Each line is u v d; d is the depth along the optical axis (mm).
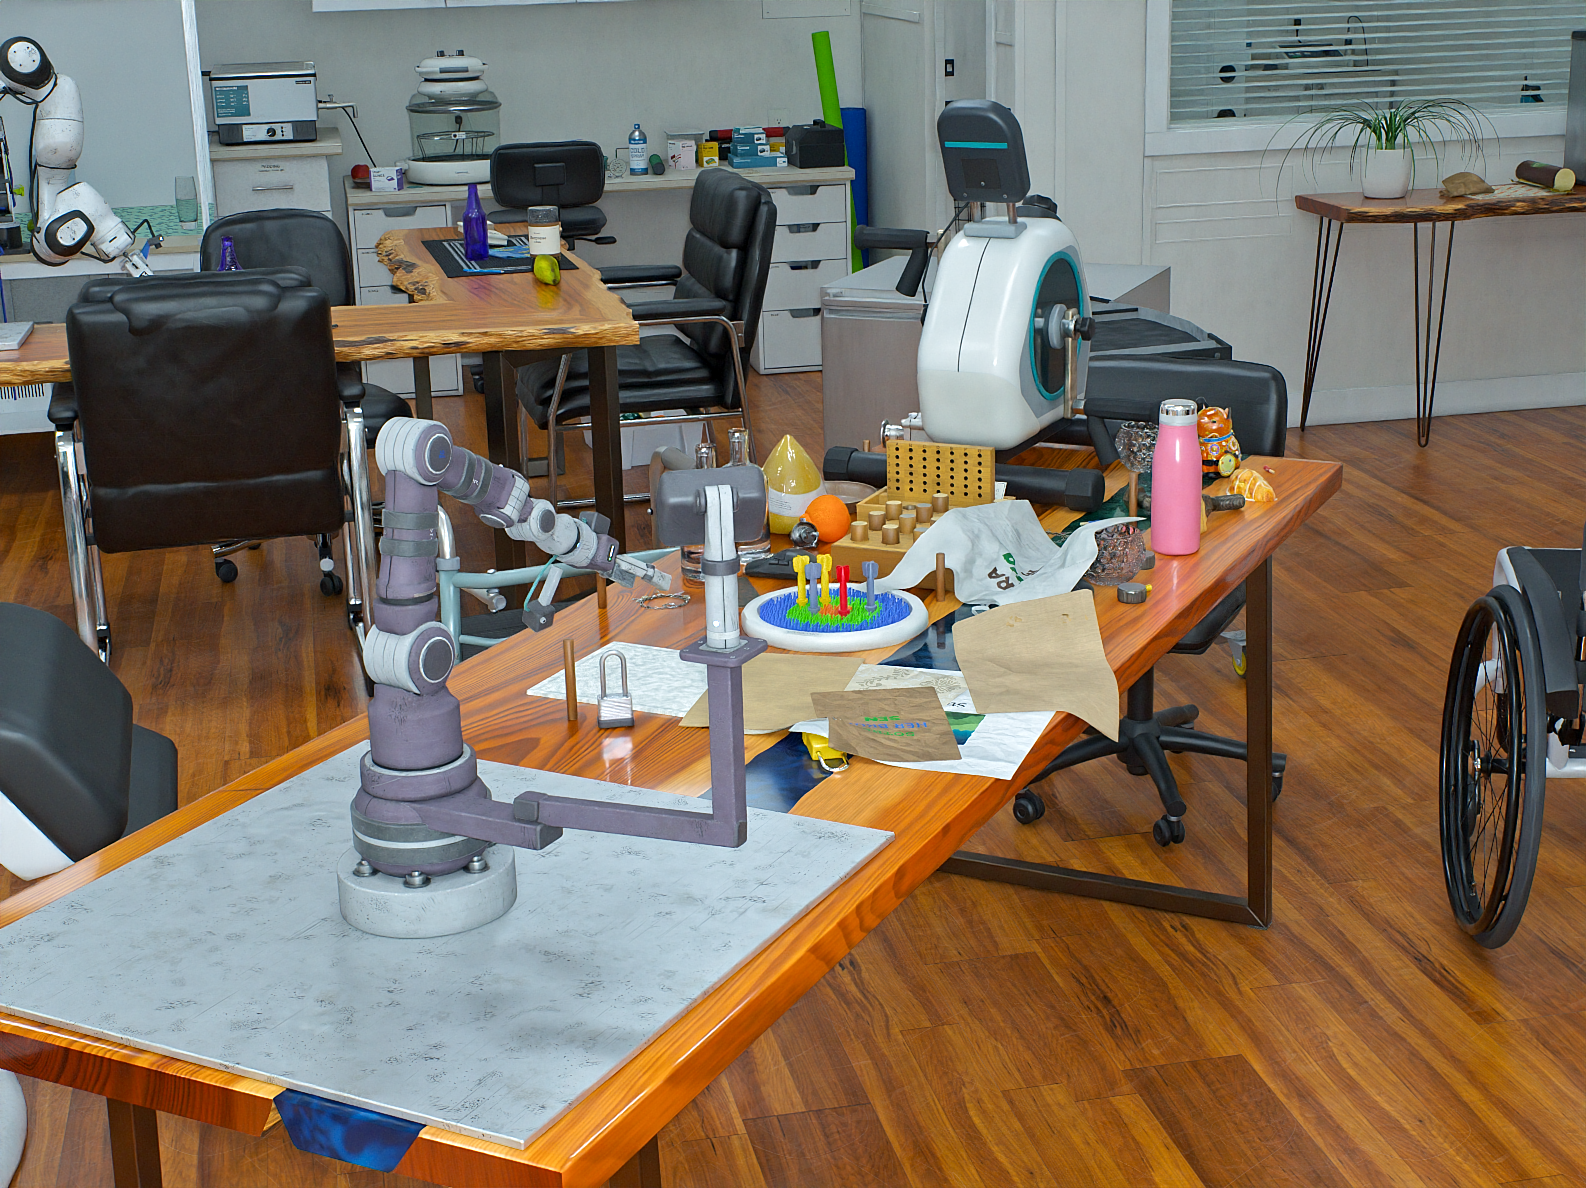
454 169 8120
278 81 7855
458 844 2172
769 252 6084
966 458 3531
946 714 2739
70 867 2373
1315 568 5942
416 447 2106
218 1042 1978
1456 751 4055
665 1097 1922
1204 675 5166
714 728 2019
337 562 6234
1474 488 6672
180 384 4831
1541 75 9106
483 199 8634
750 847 2351
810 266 8941
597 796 2495
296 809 2482
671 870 2301
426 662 2140
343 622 5713
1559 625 3555
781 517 3495
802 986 2144
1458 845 4004
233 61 8362
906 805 2475
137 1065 1969
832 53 8809
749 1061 3516
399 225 8075
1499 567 4132
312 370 4894
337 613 5787
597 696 2726
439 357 8232
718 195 6146
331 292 6253
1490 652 5267
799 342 8495
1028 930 3930
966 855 4144
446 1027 1993
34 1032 2026
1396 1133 3266
